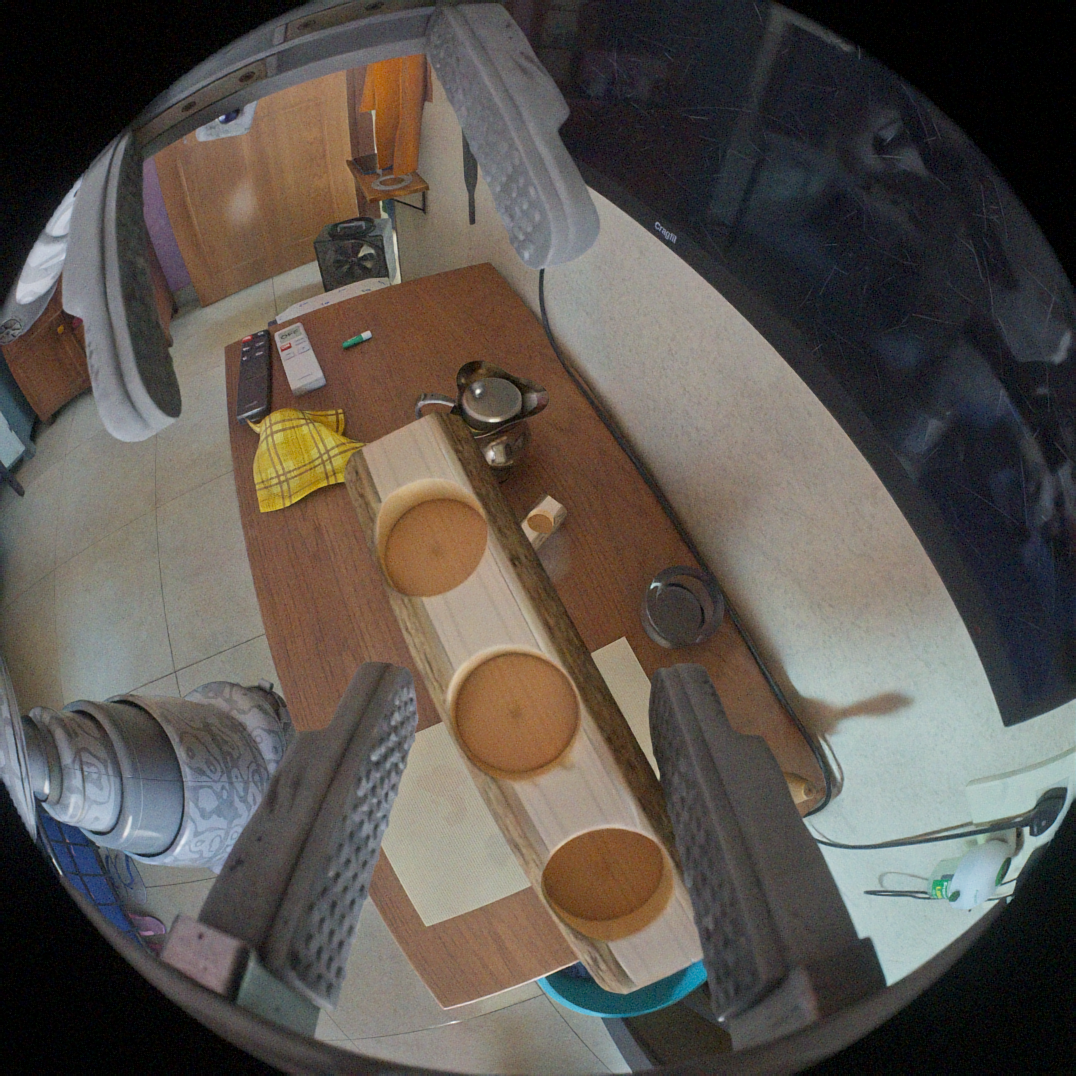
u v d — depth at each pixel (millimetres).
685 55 159
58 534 1187
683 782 72
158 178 1016
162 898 759
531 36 241
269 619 424
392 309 630
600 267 477
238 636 1162
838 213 155
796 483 358
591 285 509
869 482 288
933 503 177
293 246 1778
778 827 54
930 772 281
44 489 1253
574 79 245
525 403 448
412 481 103
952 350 137
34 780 249
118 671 1044
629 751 87
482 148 75
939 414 157
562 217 71
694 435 461
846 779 394
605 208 418
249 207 1464
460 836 358
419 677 420
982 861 165
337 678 410
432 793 372
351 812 63
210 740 660
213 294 1721
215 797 595
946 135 69
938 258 121
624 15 160
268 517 471
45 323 971
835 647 372
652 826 79
